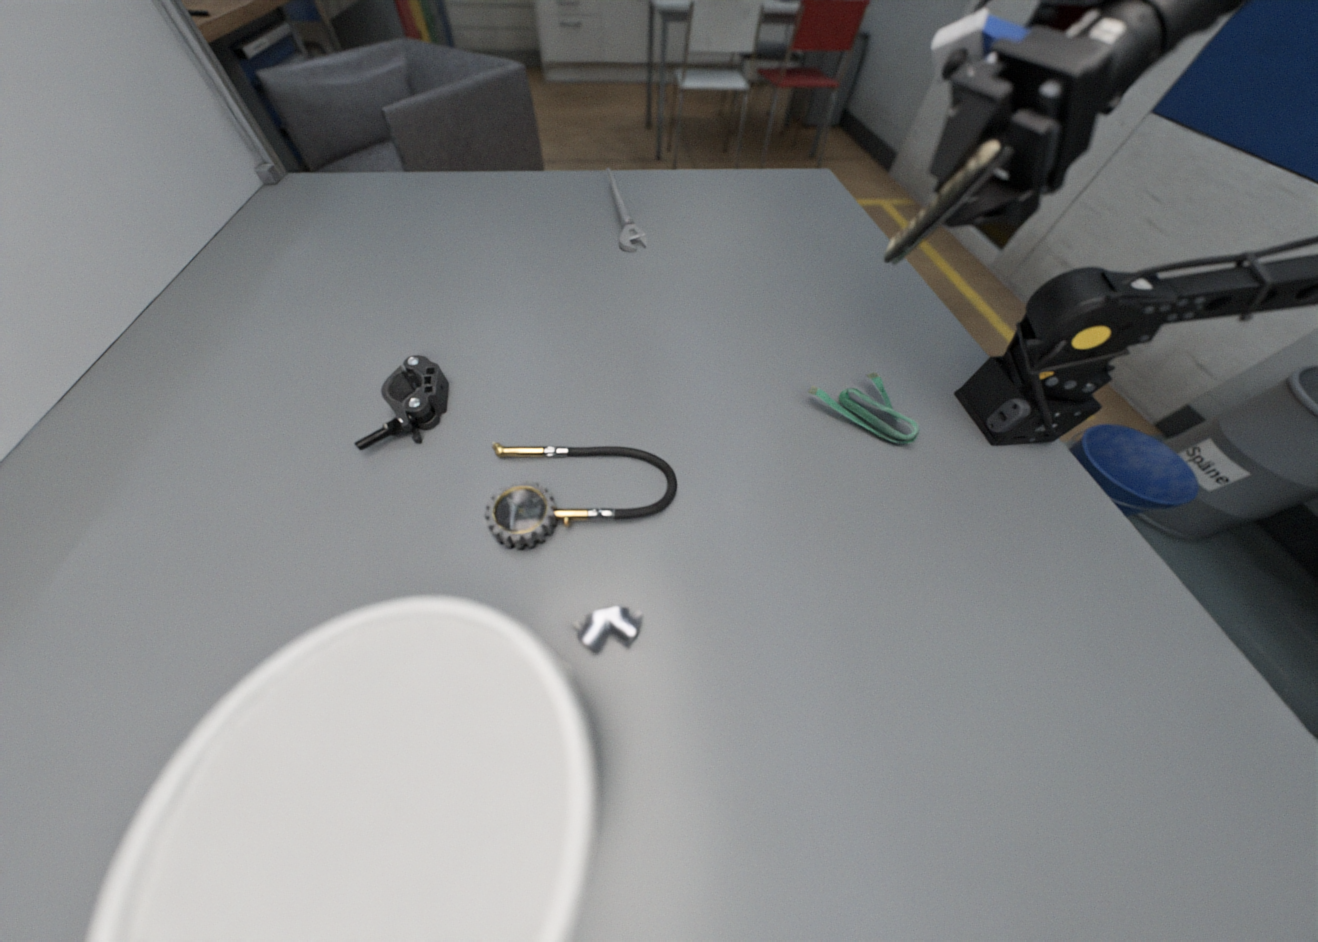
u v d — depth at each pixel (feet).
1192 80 4.641
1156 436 5.096
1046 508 1.518
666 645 1.211
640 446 1.623
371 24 9.072
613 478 1.534
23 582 1.256
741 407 1.757
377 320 2.009
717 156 9.650
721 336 2.021
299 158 5.505
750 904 0.912
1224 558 4.184
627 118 10.909
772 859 0.955
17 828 0.945
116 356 1.814
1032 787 1.047
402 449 1.579
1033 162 0.944
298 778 0.586
